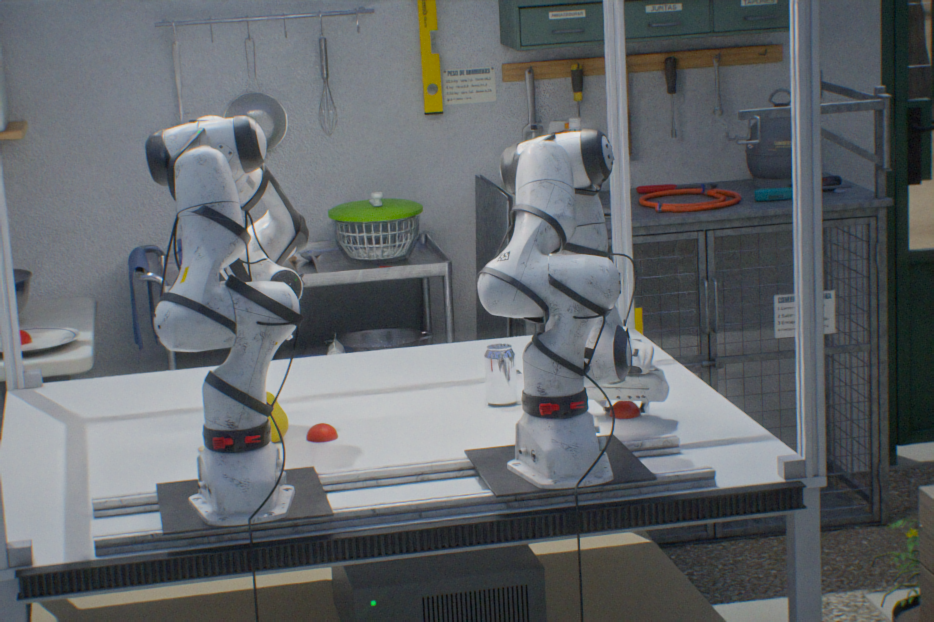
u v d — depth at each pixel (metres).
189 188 3.467
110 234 5.536
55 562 3.385
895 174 5.880
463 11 5.567
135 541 3.417
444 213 5.677
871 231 5.367
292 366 4.648
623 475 3.564
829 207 5.315
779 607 4.979
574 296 3.533
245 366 3.466
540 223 3.591
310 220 5.618
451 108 5.618
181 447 4.031
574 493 3.551
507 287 3.540
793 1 3.452
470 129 5.639
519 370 4.493
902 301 5.962
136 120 5.483
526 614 4.187
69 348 4.920
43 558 3.409
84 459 3.986
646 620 4.310
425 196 5.658
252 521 3.412
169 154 3.549
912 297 5.984
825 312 5.391
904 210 5.904
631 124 5.712
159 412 4.308
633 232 5.259
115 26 5.423
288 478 3.657
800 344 3.571
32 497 3.756
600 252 3.841
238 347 3.480
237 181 3.729
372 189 5.629
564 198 3.627
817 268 3.534
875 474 5.514
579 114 5.621
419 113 5.606
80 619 4.507
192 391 4.471
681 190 5.584
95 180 5.499
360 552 3.448
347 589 4.205
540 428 3.568
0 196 4.480
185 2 5.440
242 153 3.559
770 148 5.559
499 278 3.545
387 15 5.535
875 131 5.324
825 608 4.973
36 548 3.463
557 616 4.360
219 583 4.684
